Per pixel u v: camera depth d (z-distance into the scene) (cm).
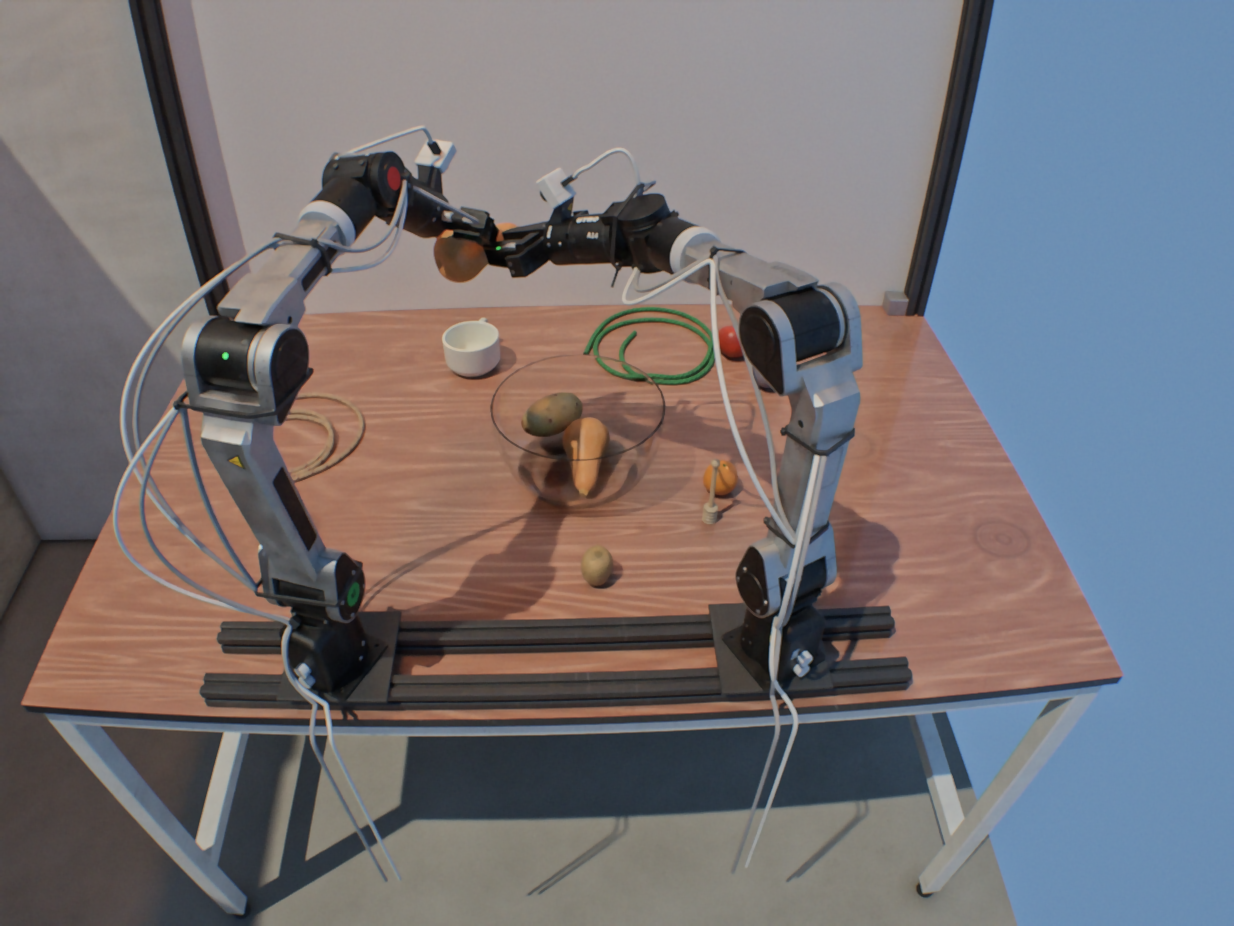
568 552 111.5
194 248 141.7
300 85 127.6
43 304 166.4
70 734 96.1
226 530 113.4
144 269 164.0
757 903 149.0
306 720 91.6
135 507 116.5
